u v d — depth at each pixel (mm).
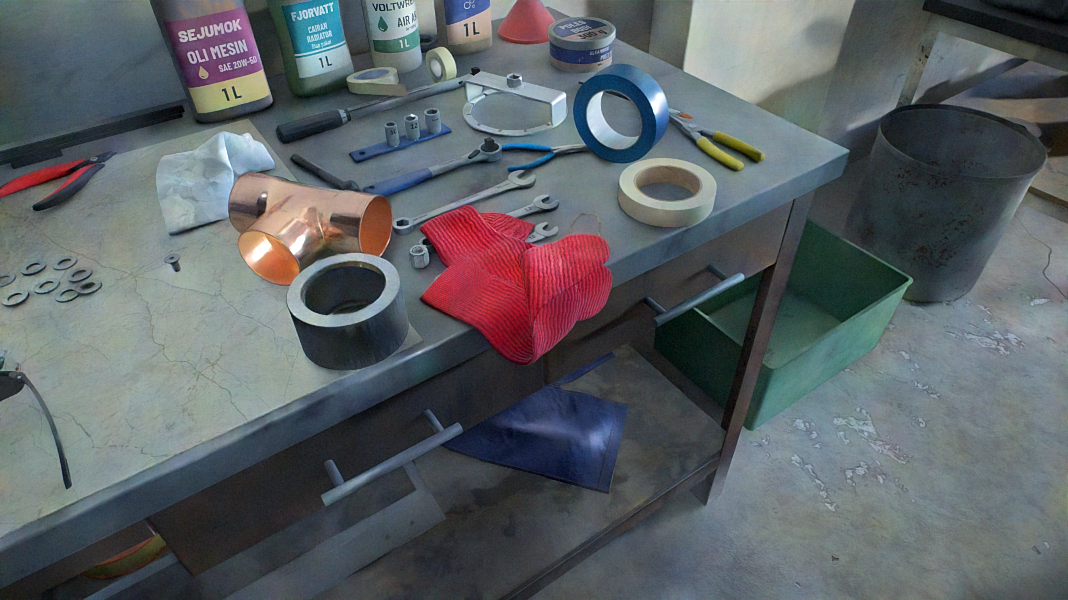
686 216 761
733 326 1848
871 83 2241
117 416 575
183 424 567
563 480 1265
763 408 1534
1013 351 1769
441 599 1105
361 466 702
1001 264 2036
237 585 1106
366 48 1183
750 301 1923
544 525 1201
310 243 681
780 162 872
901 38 2193
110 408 582
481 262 712
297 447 632
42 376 610
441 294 678
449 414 740
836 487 1475
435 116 917
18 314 673
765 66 1667
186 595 1091
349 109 957
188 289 698
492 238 738
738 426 1289
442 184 845
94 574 1138
